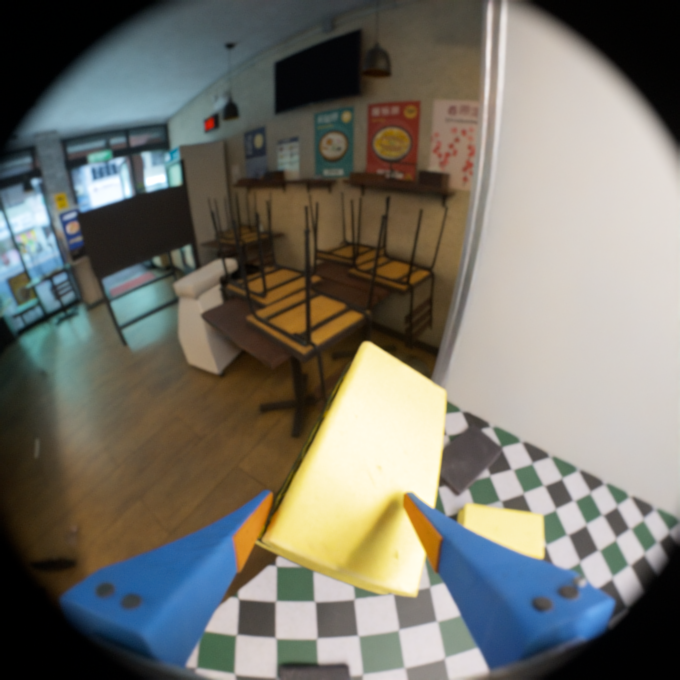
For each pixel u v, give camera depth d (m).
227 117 1.860
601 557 0.255
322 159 1.942
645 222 0.203
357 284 1.500
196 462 1.344
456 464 0.452
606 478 0.370
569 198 0.270
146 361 2.072
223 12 0.915
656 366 0.253
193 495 1.174
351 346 2.290
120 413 1.566
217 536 0.065
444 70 1.045
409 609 0.263
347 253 1.842
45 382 1.720
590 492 0.364
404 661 0.199
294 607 0.267
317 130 1.812
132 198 1.770
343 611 0.265
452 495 0.417
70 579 0.622
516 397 0.477
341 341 2.348
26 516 0.770
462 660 0.189
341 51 1.226
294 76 1.534
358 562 0.095
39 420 1.356
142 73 1.410
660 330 0.235
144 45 1.015
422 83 1.172
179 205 2.173
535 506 0.371
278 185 2.388
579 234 0.283
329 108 1.640
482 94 0.251
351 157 1.783
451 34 0.872
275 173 2.172
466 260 0.410
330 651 0.215
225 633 0.221
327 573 0.104
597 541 0.280
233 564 0.064
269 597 0.277
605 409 0.343
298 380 1.574
